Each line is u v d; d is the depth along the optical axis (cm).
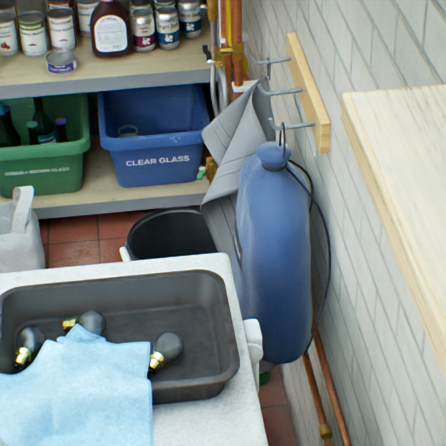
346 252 182.5
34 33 315.4
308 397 240.8
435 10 119.8
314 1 190.1
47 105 348.6
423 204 46.7
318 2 186.5
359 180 167.1
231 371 157.9
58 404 153.9
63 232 337.7
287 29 222.2
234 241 204.6
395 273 149.5
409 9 130.2
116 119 353.4
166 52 319.4
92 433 156.7
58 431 155.7
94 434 156.6
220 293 171.9
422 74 127.2
